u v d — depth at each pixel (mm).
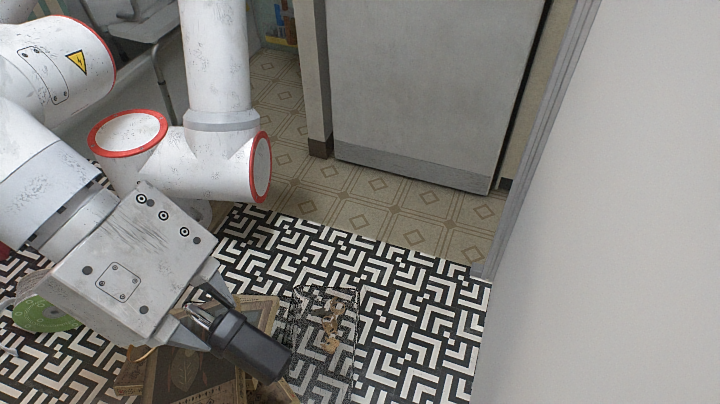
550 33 1378
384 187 1939
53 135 331
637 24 267
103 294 318
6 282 782
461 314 730
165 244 360
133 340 341
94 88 406
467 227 1784
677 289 136
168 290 350
